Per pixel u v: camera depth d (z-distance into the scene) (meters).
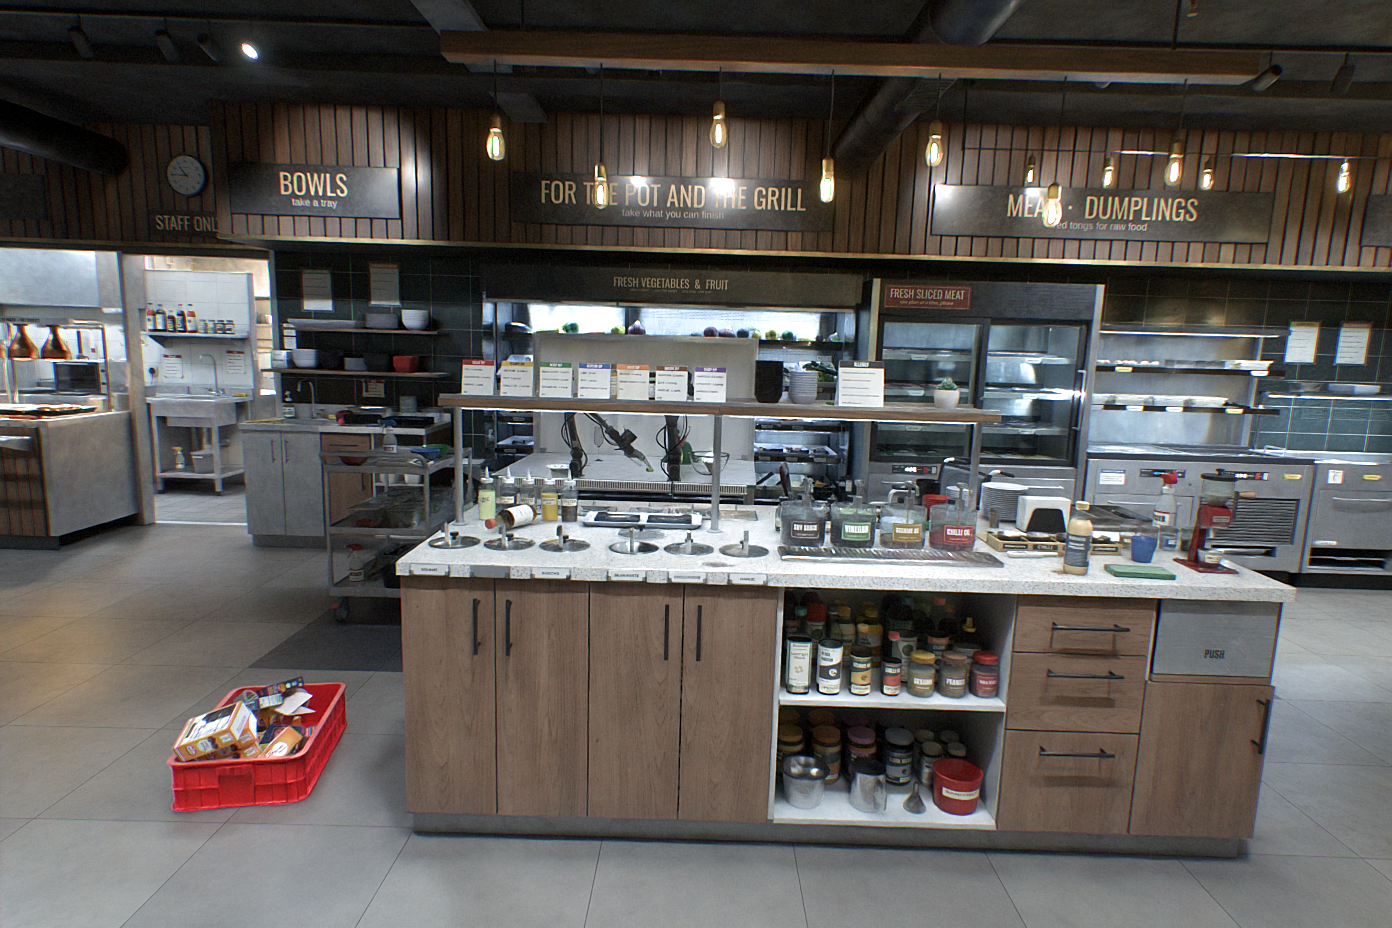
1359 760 3.214
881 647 2.688
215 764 2.644
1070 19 3.577
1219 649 2.394
